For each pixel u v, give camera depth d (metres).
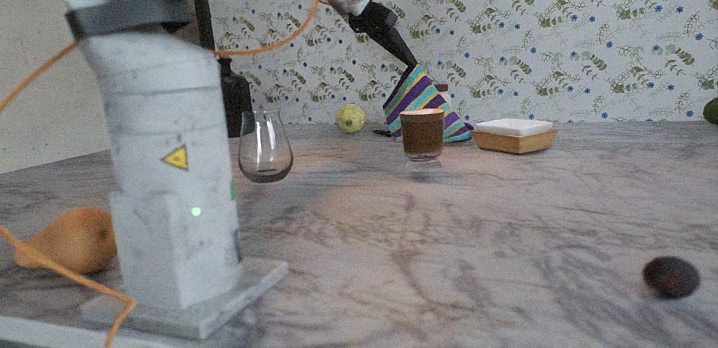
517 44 1.273
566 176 0.802
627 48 1.186
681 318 0.403
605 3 1.182
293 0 1.485
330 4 1.086
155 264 0.435
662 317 0.405
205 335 0.412
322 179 0.887
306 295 0.472
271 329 0.420
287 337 0.406
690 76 1.154
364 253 0.558
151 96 0.402
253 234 0.641
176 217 0.422
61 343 0.461
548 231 0.586
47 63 0.423
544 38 1.246
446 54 1.347
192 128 0.418
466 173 0.861
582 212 0.640
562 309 0.422
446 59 1.350
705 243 0.533
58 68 1.573
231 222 0.462
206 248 0.441
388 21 1.080
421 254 0.545
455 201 0.716
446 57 1.348
